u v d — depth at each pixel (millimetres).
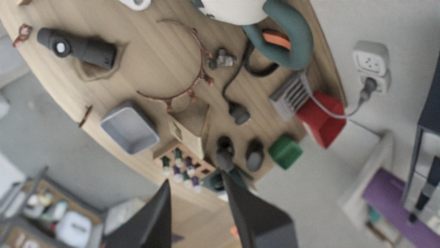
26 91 887
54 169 878
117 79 265
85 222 740
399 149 211
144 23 279
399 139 205
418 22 124
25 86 888
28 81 898
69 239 555
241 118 294
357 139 376
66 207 757
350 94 322
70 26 249
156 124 277
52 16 242
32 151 846
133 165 261
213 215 1195
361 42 225
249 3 189
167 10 288
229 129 310
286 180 666
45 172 806
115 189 993
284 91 316
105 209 936
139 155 265
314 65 367
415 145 65
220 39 308
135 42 275
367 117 290
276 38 214
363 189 191
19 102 862
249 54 297
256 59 325
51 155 888
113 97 262
